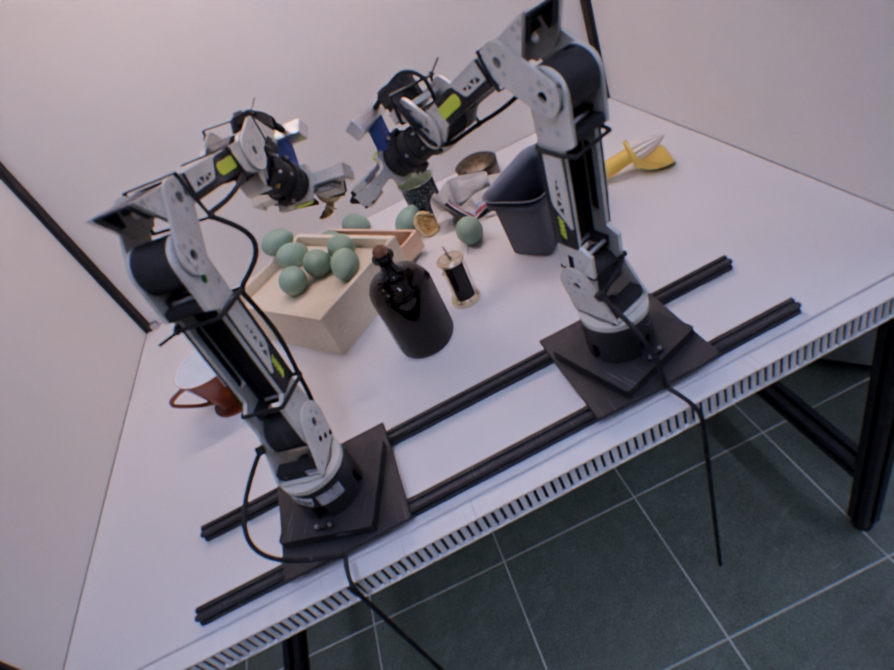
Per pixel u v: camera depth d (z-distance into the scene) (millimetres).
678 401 742
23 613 763
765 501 1396
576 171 668
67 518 923
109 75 1171
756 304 810
